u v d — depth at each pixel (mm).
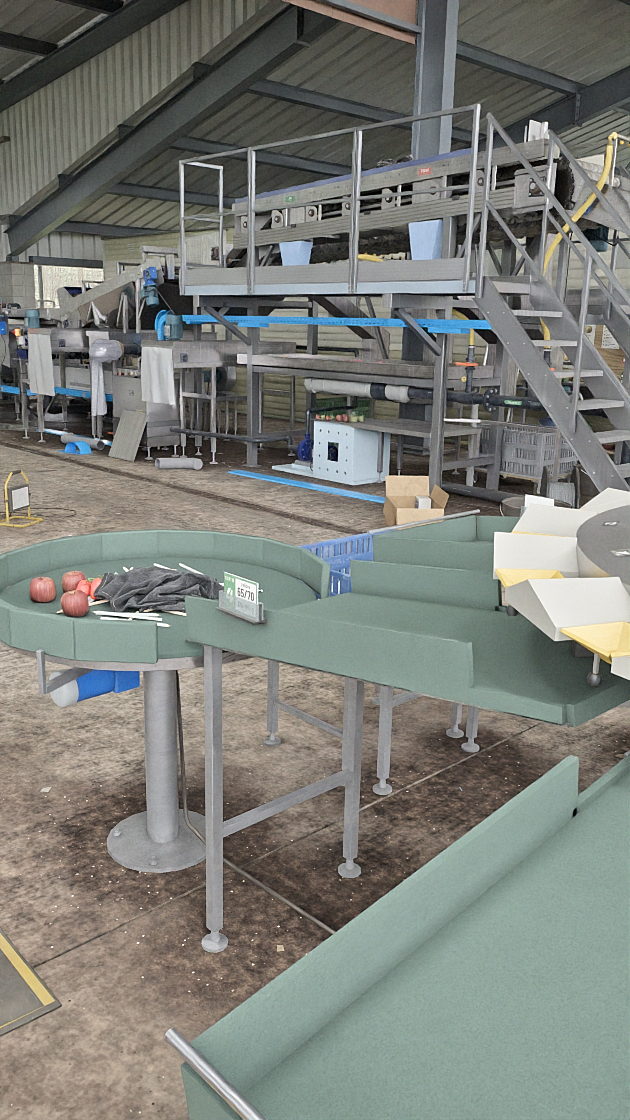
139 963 2121
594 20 12850
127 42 13693
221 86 12107
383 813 2796
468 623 1911
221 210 8847
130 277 10297
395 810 2815
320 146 15901
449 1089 816
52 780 2948
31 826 2680
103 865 2497
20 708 3483
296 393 13691
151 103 13300
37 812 2756
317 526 6699
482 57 13245
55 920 2265
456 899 1011
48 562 2671
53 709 3481
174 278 9767
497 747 3251
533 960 948
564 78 14613
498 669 1561
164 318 9988
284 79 13249
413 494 6879
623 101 14287
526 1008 892
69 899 2348
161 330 10088
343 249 8216
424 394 7701
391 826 2725
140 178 16091
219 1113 726
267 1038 836
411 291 6637
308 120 14832
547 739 3323
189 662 2047
